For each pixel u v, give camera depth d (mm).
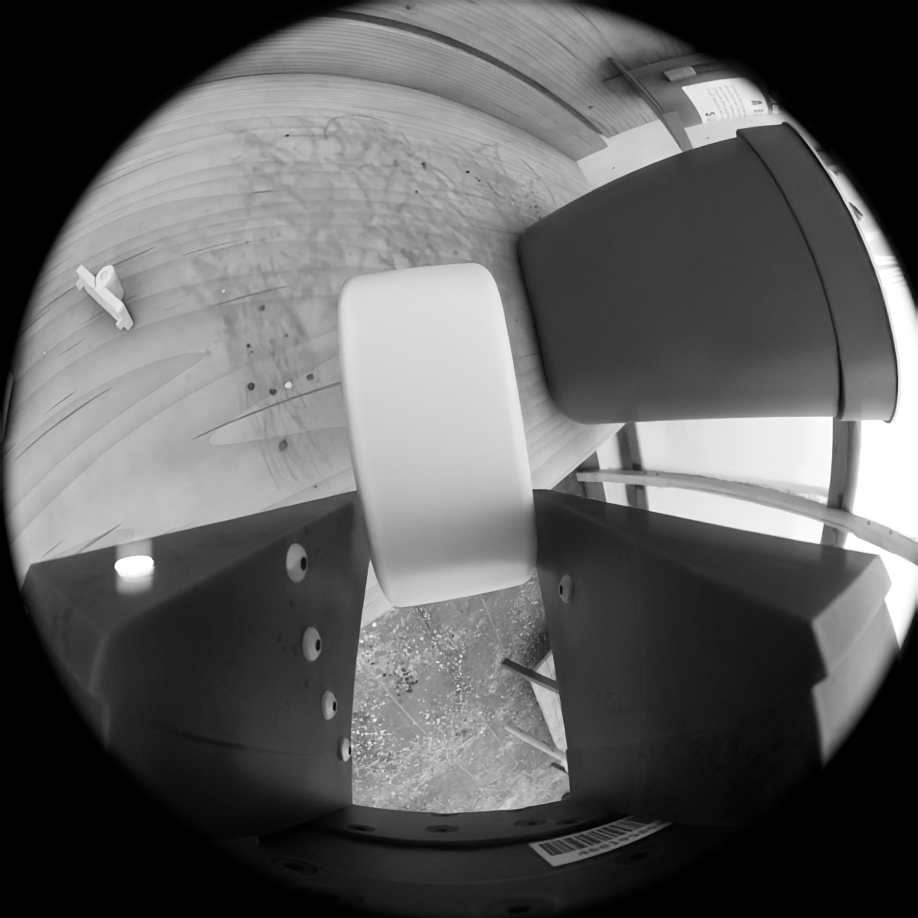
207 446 140
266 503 163
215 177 112
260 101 105
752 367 155
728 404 187
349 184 186
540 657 1735
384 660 1102
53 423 61
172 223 101
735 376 168
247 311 151
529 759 1723
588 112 310
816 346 108
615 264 214
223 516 145
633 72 166
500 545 77
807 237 80
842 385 98
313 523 51
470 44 141
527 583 1644
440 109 242
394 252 217
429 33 115
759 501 966
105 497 92
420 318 72
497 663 1498
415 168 225
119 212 63
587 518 55
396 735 1089
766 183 85
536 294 286
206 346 136
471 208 270
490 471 76
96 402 87
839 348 91
